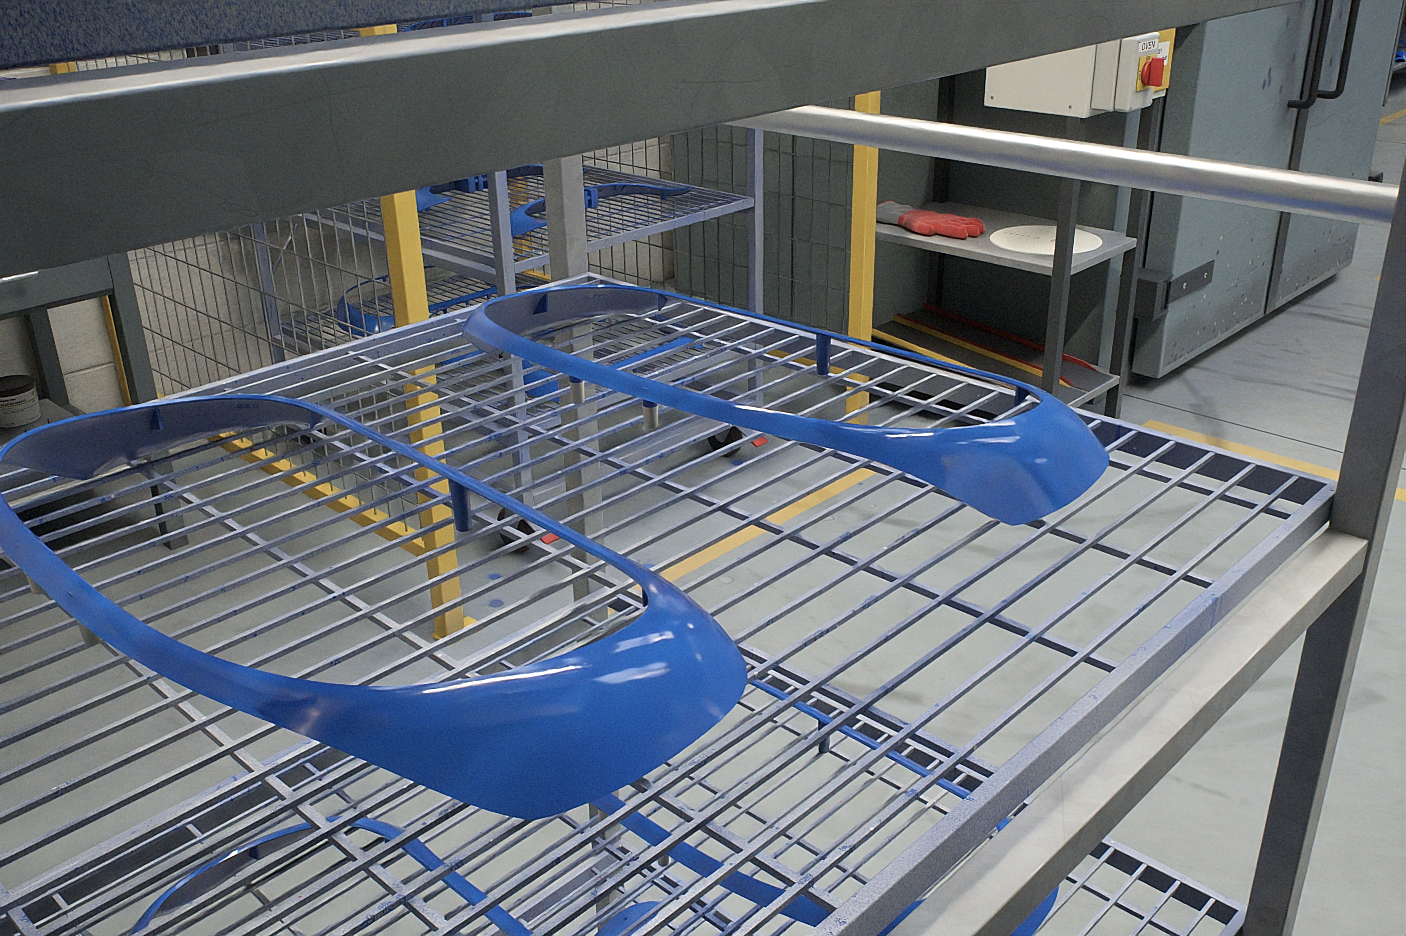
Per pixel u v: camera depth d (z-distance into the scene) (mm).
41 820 1910
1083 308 3206
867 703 553
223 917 1726
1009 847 496
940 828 479
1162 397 3316
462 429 833
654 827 862
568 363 758
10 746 2075
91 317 2978
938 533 2672
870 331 3010
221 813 1023
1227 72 3092
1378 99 3935
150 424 778
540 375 2601
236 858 895
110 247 171
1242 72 3154
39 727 549
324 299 3408
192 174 176
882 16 274
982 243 2971
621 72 226
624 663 518
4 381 2779
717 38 241
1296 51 3363
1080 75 2604
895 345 3355
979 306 3419
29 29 178
